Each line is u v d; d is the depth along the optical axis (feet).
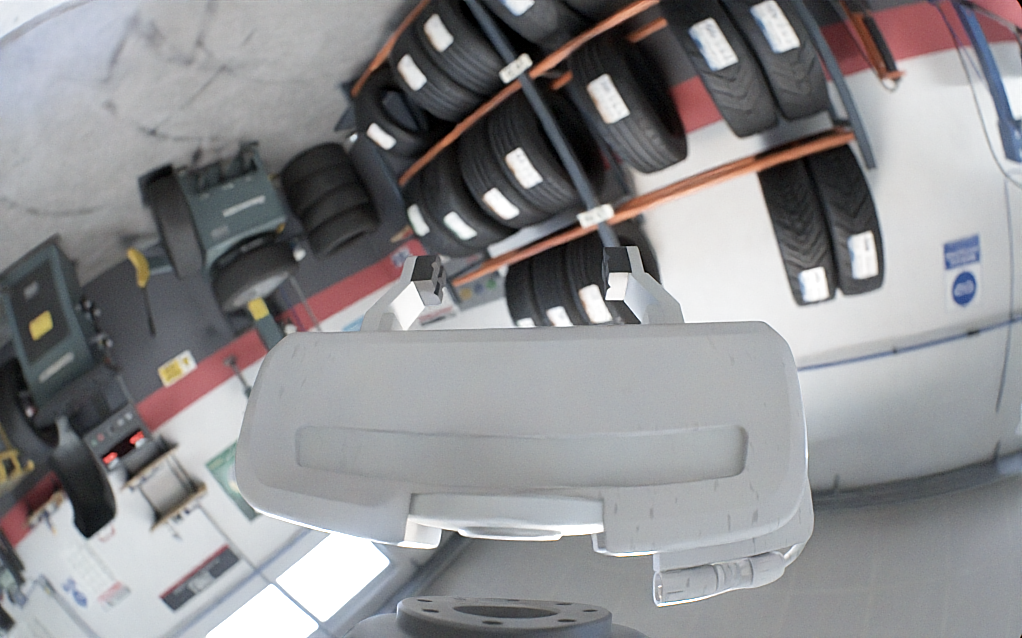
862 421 4.871
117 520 5.027
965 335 2.753
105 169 3.536
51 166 2.318
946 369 3.281
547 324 5.908
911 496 3.854
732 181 4.980
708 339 0.374
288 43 4.270
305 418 0.386
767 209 3.342
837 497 5.407
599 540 0.370
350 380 0.407
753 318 5.764
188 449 6.967
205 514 6.760
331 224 8.788
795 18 1.983
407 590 9.947
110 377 4.656
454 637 0.216
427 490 0.328
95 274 5.688
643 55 4.763
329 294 10.448
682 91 4.734
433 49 4.506
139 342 6.541
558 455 0.341
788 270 3.332
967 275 2.576
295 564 8.019
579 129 5.660
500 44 4.279
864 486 5.137
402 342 0.427
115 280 6.192
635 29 4.575
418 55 4.687
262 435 0.365
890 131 2.847
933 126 2.221
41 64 0.999
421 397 0.385
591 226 5.105
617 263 0.491
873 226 2.454
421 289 0.536
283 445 0.367
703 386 0.347
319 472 0.347
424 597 0.335
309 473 0.346
